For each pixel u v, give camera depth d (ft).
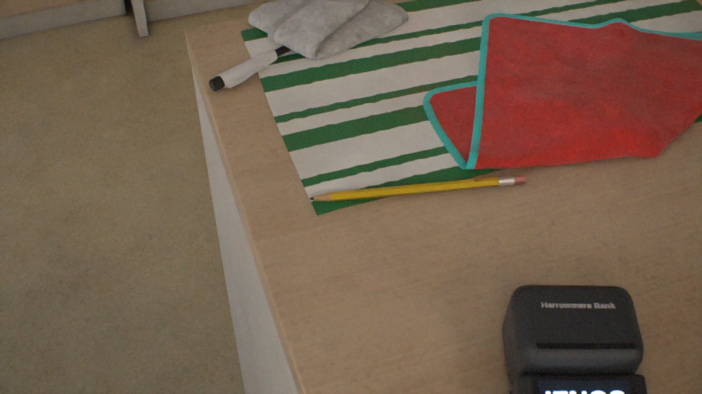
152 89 6.107
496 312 1.803
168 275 4.880
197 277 4.877
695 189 2.092
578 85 2.306
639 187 2.091
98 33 6.605
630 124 2.147
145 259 4.960
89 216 5.191
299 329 1.758
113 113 5.904
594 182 2.099
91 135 5.732
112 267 4.906
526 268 1.894
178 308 4.712
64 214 5.196
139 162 5.553
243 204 2.011
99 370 4.396
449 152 2.155
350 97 2.306
